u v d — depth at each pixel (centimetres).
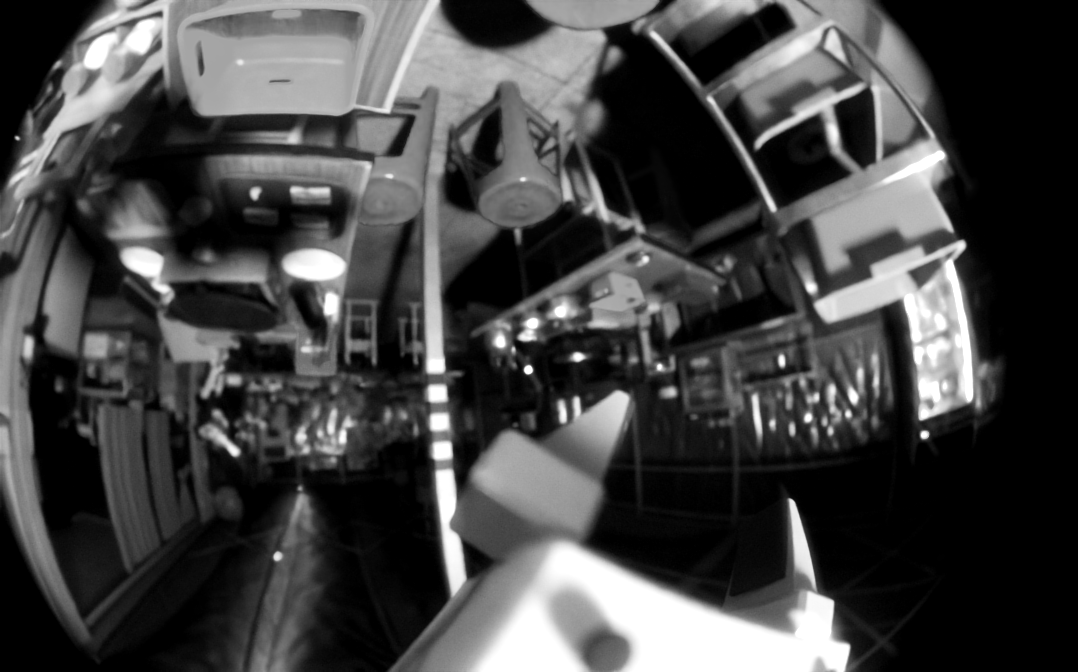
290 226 52.5
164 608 91.5
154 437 189.9
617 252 81.2
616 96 95.6
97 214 23.8
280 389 256.9
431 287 116.6
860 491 107.6
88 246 86.8
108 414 114.1
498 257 237.3
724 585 133.2
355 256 209.4
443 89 92.0
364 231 180.8
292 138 58.7
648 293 115.4
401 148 119.8
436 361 110.9
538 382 394.1
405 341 480.0
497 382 621.6
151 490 282.1
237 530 338.6
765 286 209.6
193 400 284.4
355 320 352.7
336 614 181.3
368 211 94.8
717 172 134.6
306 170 39.8
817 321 165.1
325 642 131.8
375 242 195.6
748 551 5.6
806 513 148.7
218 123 48.4
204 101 16.4
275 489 521.7
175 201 34.3
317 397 744.1
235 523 353.3
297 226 53.2
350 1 13.9
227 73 17.3
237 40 15.0
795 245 44.6
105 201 22.9
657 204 154.5
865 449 113.1
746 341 204.1
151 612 71.6
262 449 486.2
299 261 66.3
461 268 250.6
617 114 105.4
